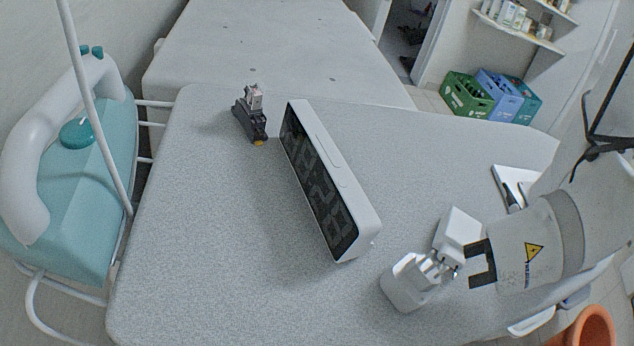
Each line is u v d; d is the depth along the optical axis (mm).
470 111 1855
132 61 759
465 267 230
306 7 926
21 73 330
